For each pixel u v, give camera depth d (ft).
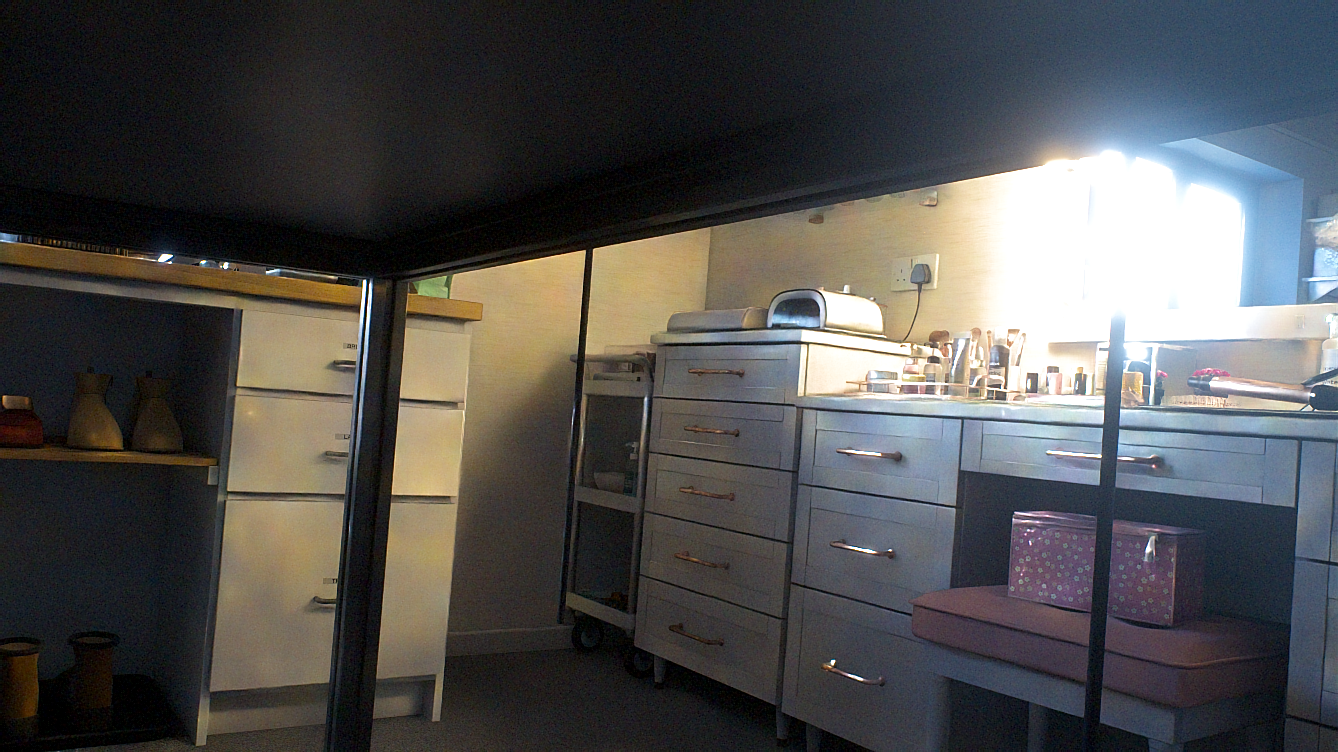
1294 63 1.210
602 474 9.716
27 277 6.075
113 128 2.526
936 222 8.427
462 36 1.692
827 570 6.924
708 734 7.690
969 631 5.215
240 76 2.011
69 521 7.700
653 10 1.521
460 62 1.825
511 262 3.318
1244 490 4.756
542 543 9.950
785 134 1.994
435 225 3.560
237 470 6.668
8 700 6.341
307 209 3.479
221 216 3.772
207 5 1.640
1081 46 1.454
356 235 3.985
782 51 1.649
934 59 1.633
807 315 8.250
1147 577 4.859
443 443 7.424
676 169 2.308
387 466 4.139
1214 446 4.884
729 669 7.784
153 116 2.377
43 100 2.309
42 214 3.533
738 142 2.120
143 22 1.743
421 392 7.327
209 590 6.655
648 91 1.908
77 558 7.734
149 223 3.701
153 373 7.988
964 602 5.287
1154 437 5.129
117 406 7.858
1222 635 4.748
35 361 7.562
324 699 7.262
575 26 1.609
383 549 4.137
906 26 1.508
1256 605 6.077
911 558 6.351
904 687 6.318
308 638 6.935
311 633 6.945
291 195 3.243
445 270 3.700
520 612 9.838
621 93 1.933
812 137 1.932
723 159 2.162
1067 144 1.567
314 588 6.949
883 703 6.445
